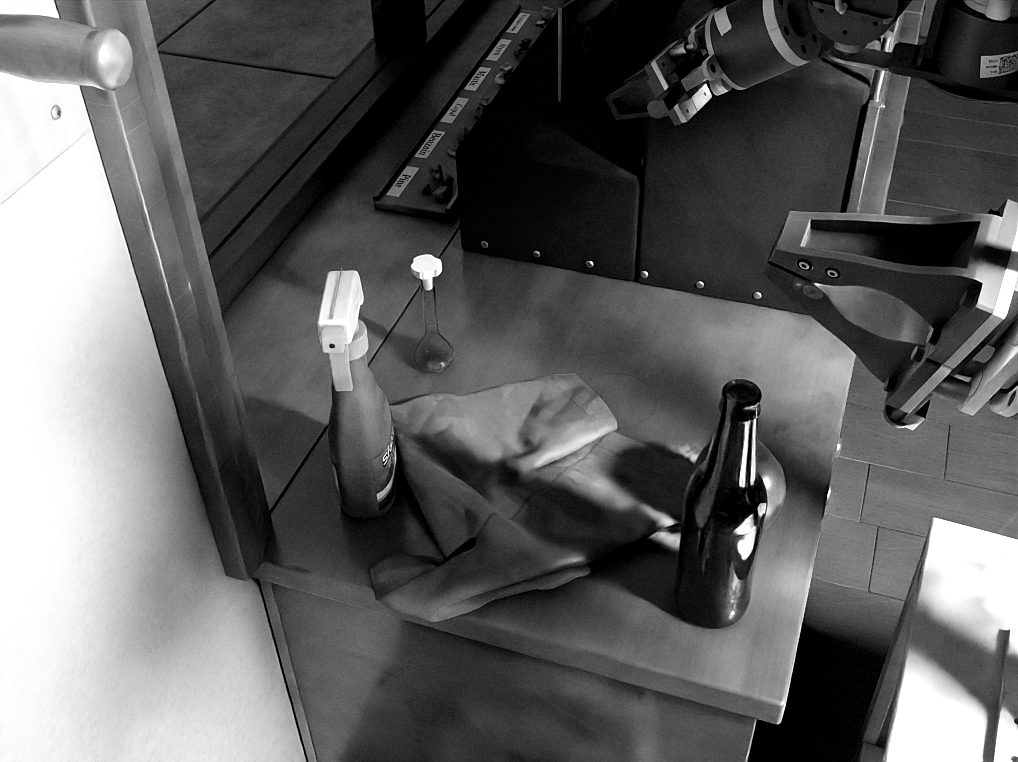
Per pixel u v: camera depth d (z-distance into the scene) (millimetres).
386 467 973
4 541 682
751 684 871
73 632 768
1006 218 391
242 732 1055
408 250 1296
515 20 1697
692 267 1200
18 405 668
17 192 631
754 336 1171
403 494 1023
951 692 950
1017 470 1772
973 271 382
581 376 1133
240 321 1209
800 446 1055
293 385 1133
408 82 1562
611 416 1074
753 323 1187
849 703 1479
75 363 711
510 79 1315
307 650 1067
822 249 413
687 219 1164
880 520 1704
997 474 1767
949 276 386
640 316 1199
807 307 441
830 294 430
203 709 971
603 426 1062
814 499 1007
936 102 2615
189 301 778
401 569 945
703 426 1077
